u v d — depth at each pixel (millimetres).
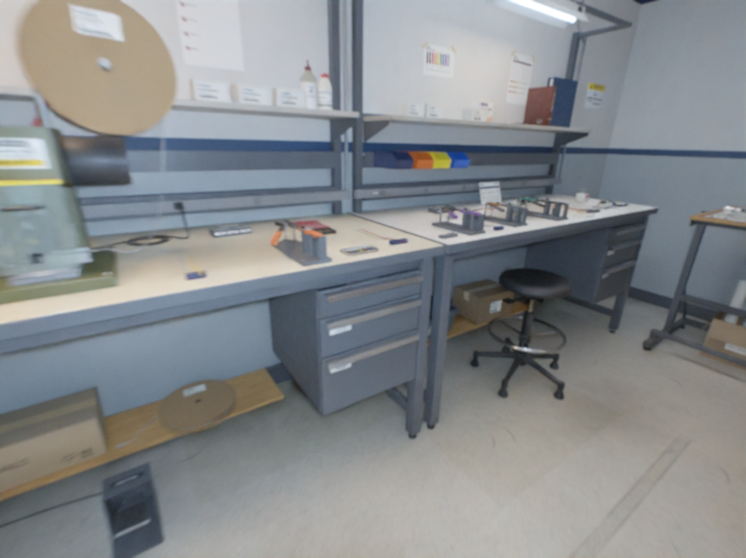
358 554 1190
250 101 1337
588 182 3206
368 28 1717
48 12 792
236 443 1613
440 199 2291
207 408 1528
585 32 2445
